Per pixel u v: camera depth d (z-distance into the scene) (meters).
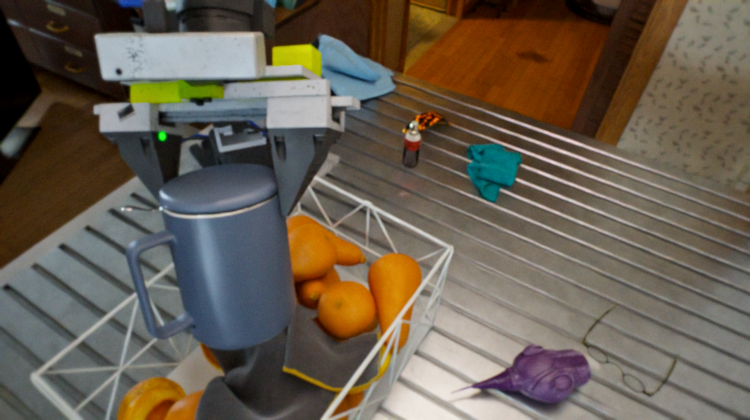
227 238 0.315
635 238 0.805
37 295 0.664
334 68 1.047
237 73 0.269
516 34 3.300
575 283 0.732
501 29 3.344
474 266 0.759
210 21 0.317
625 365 0.637
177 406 0.476
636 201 0.871
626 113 1.573
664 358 0.648
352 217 0.804
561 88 2.817
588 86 1.845
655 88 1.494
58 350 0.608
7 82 2.167
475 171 0.889
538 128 1.018
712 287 0.739
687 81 1.437
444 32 3.255
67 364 0.596
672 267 0.764
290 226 0.630
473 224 0.808
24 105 2.288
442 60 2.976
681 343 0.665
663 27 1.368
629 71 1.518
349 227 0.790
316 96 0.311
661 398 0.607
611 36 1.693
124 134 0.344
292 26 1.889
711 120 1.471
